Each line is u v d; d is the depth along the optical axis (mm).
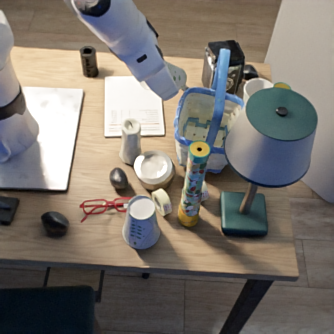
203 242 913
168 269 877
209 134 867
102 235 912
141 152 1016
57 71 1198
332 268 1695
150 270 885
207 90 1021
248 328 1547
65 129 1061
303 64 1569
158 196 910
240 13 2647
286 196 989
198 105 1053
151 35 801
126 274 1645
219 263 887
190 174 782
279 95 705
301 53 1550
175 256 892
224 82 869
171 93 886
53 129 1060
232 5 2693
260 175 708
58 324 1073
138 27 768
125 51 795
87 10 690
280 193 993
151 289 1616
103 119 1102
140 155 969
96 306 1570
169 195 977
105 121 1088
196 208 877
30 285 1605
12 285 1602
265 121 670
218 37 2503
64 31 2476
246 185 1002
